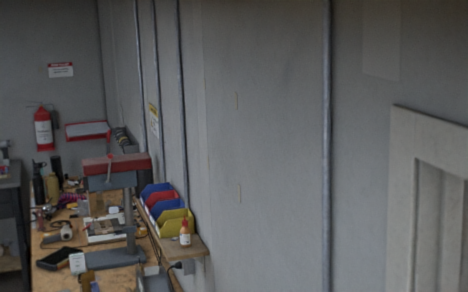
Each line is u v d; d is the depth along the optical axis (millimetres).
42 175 4201
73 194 4235
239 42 1769
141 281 1596
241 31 1742
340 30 1184
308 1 1305
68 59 5319
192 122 2428
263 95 1628
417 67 958
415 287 1030
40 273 3214
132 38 3645
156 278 1621
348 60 1166
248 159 1808
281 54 1479
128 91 4052
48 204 3987
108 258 3292
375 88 1084
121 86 4362
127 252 3343
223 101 1988
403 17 980
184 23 2375
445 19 881
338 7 1181
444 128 889
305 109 1380
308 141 1384
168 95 2819
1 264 5055
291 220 1535
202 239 2484
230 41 1848
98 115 5503
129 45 3789
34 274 3205
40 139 5276
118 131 4205
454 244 1016
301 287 1520
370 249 1165
